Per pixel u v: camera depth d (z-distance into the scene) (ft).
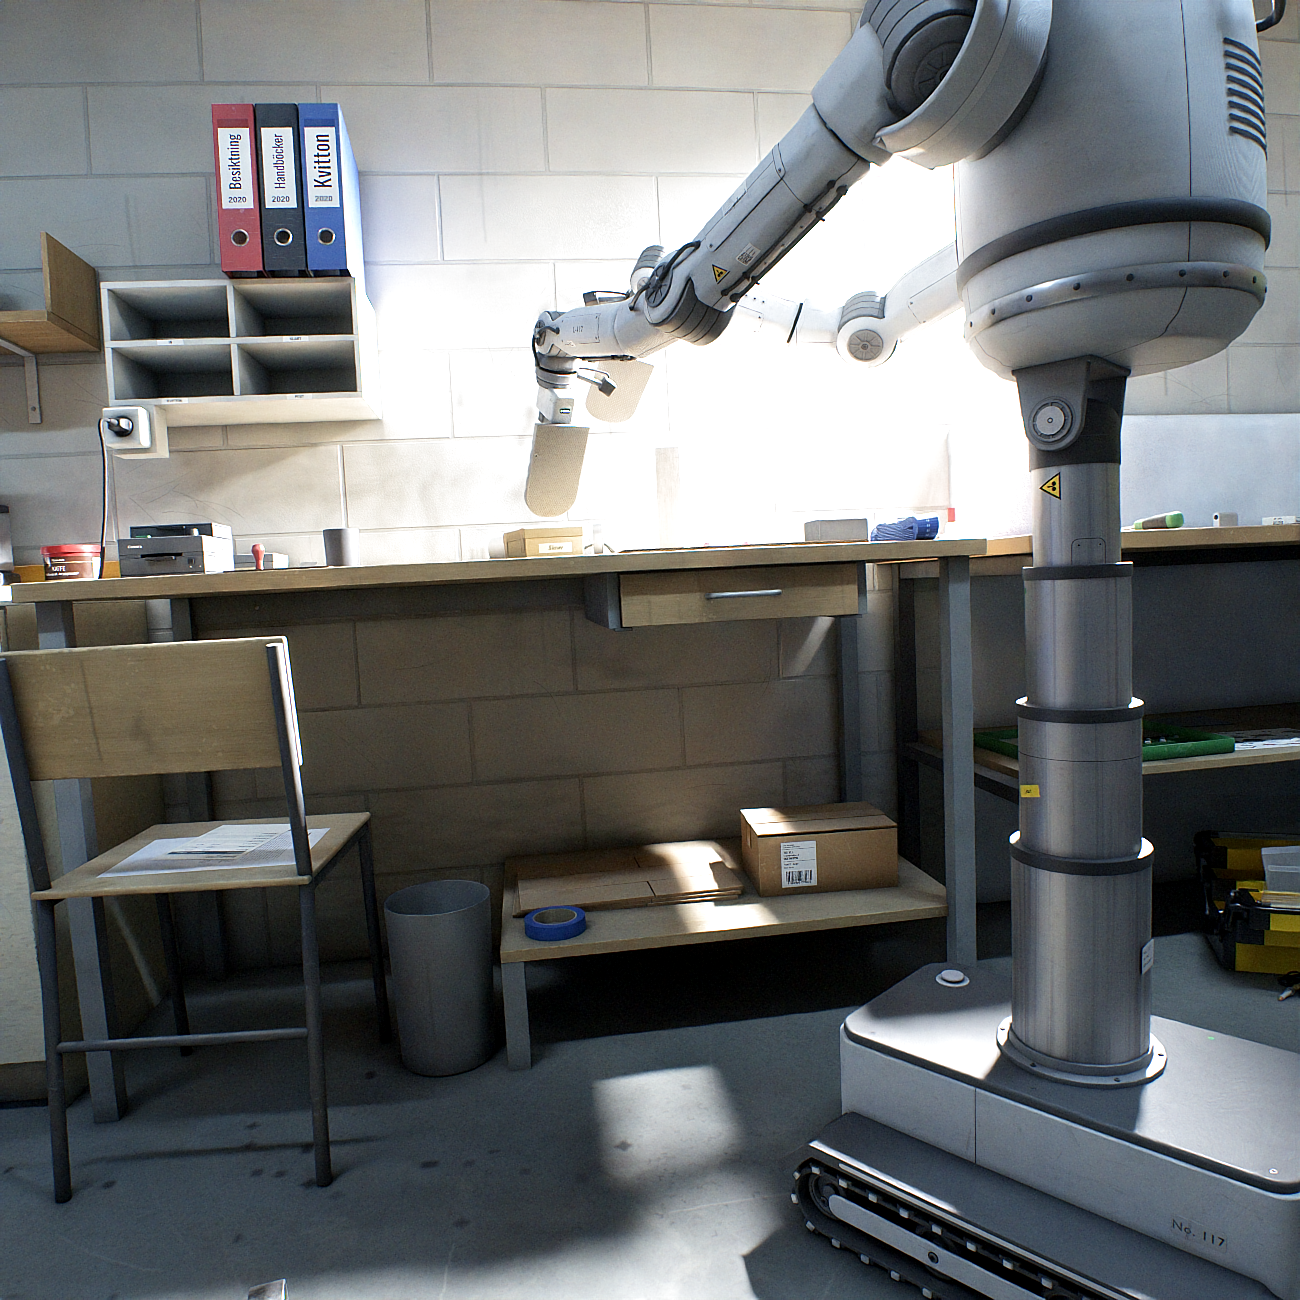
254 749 4.241
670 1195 4.109
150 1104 5.044
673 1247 3.774
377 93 6.586
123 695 4.141
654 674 7.180
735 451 7.144
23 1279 3.690
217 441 6.608
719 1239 3.808
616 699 7.152
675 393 7.047
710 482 7.134
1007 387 7.419
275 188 5.665
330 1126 4.776
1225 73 2.836
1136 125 2.837
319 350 6.135
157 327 6.473
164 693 4.154
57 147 6.310
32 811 4.161
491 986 5.447
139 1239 3.931
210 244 6.503
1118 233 2.895
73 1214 4.107
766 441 7.173
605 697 7.139
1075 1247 3.053
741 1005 5.958
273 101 6.491
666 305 3.749
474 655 6.976
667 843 7.230
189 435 6.578
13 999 4.854
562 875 6.332
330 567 4.746
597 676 7.119
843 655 7.216
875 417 7.281
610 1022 5.815
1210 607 7.642
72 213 6.357
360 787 6.927
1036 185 3.012
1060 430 3.334
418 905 5.680
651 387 7.018
